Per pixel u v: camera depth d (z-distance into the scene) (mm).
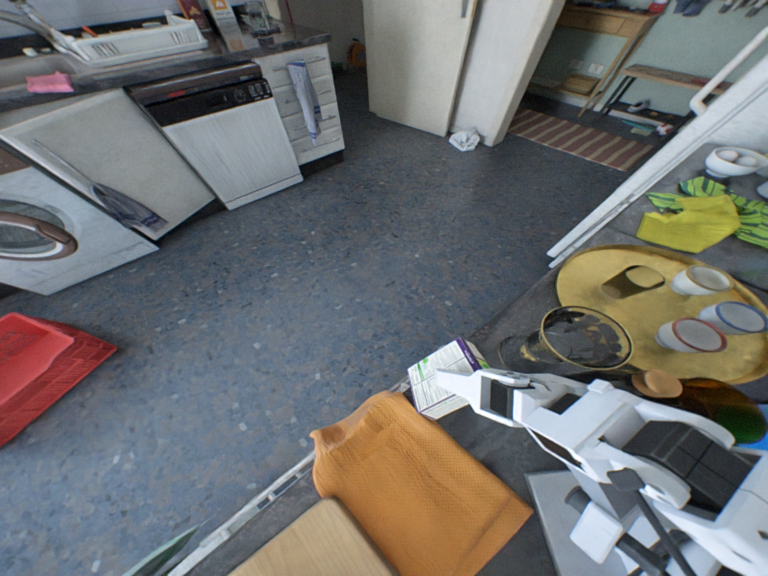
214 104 1320
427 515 292
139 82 1110
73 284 1487
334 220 1807
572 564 267
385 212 1852
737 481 115
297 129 1670
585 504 167
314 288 1489
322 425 1100
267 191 1896
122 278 1533
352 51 3190
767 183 610
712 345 373
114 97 1099
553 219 1806
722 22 1922
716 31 1964
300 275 1541
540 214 1835
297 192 1982
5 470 1015
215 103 1319
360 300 1444
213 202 1779
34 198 1128
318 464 307
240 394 1170
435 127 2397
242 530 293
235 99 1334
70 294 1471
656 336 414
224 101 1336
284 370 1229
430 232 1739
